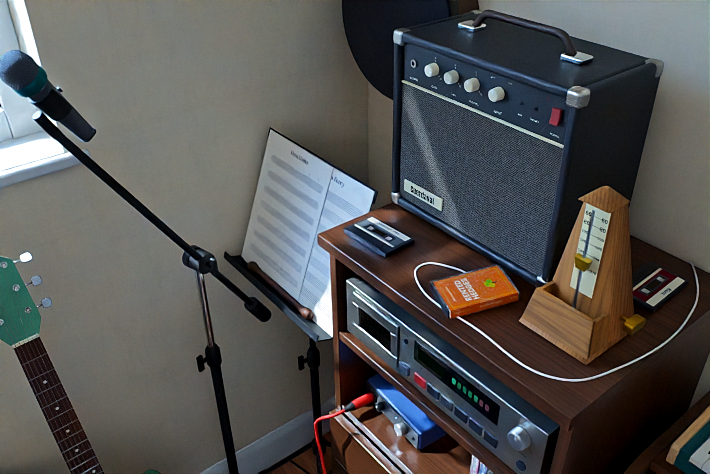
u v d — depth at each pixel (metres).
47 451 1.429
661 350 0.879
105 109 1.192
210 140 1.355
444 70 0.973
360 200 1.207
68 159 1.168
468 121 0.968
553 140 0.860
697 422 0.950
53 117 0.919
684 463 0.919
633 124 0.903
